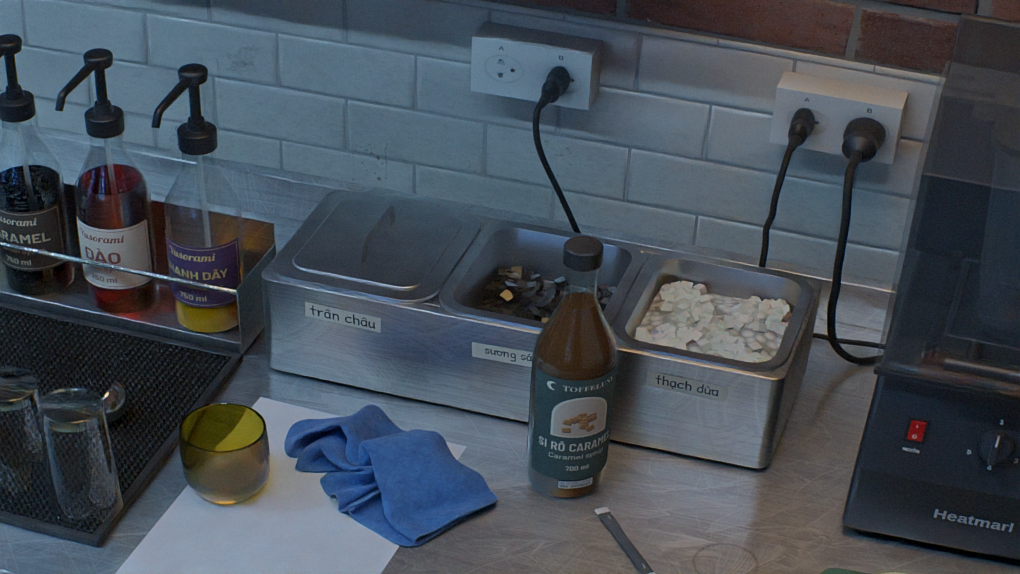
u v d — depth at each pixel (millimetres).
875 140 1874
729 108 1984
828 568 1749
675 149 2034
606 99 2019
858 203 2008
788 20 1897
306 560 1754
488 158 2113
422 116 2104
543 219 2134
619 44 1972
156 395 1939
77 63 2199
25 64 2223
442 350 1891
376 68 2080
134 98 2207
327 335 1924
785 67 1931
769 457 1864
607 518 1806
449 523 1797
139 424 1897
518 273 1998
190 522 1791
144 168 2241
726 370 1802
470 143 2108
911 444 1724
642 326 1909
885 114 1887
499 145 2098
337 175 2191
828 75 1922
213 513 1802
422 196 2166
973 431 1708
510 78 1992
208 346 2008
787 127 1930
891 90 1908
